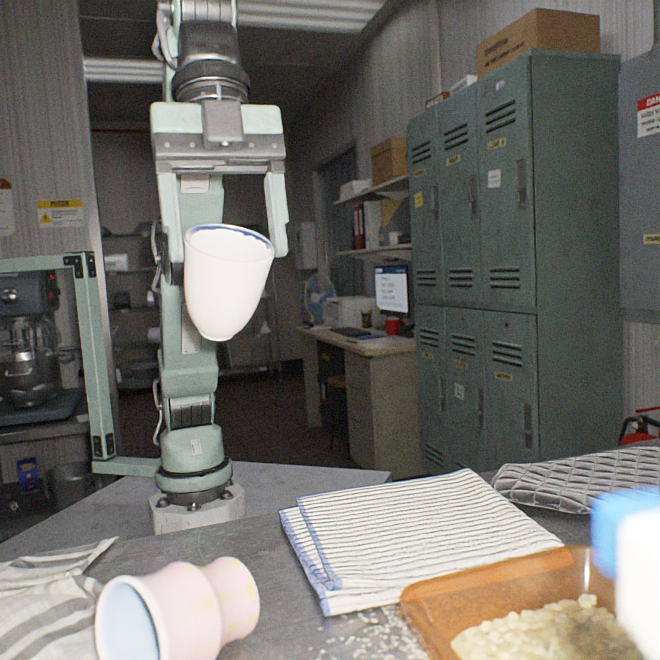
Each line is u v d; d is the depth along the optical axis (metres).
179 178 0.665
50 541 0.994
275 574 0.522
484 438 2.310
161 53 0.548
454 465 2.567
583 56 1.921
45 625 0.446
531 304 1.950
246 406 4.999
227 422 4.505
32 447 2.925
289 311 6.491
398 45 3.594
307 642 0.424
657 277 1.793
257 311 6.379
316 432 4.091
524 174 1.943
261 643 0.426
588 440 2.067
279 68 4.525
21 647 0.424
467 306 2.376
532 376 1.980
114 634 0.394
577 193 1.962
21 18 2.749
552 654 0.375
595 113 1.958
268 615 0.460
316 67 4.554
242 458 3.618
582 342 2.022
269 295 6.406
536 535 0.517
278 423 4.386
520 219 1.965
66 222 2.885
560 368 2.002
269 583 0.507
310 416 4.217
